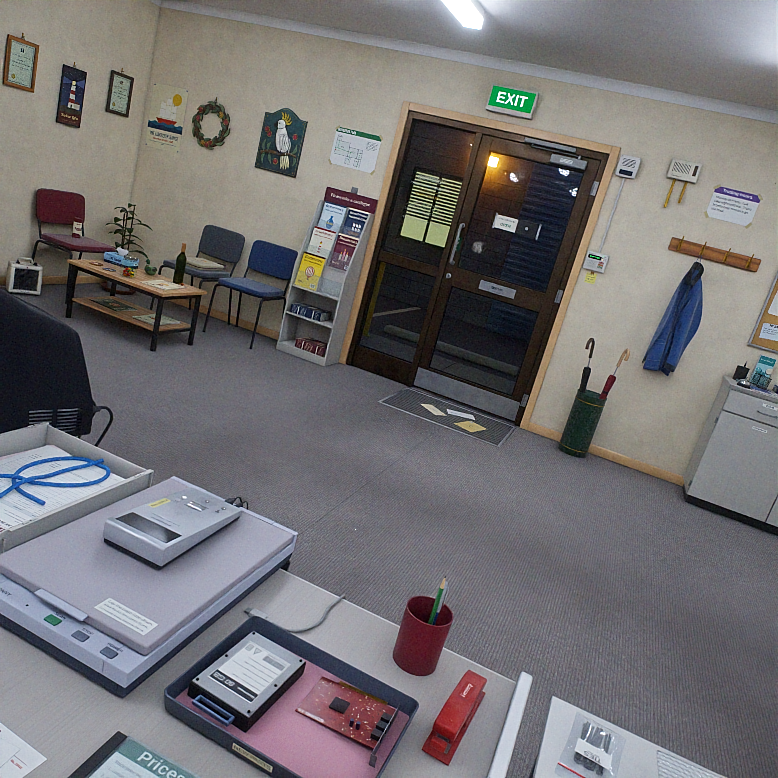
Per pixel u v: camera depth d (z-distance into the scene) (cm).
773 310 442.5
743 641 286.2
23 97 492.3
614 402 492.0
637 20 332.5
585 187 476.4
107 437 317.1
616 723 213.6
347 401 470.0
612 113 460.8
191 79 581.1
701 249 451.8
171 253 619.0
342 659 104.7
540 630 254.4
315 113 543.0
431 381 544.3
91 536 107.2
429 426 463.6
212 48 568.6
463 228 514.2
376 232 538.0
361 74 523.3
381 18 456.3
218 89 572.8
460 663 111.3
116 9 540.6
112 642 88.8
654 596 305.4
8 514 108.6
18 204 518.8
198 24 569.9
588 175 474.3
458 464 405.9
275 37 545.3
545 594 281.7
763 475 423.6
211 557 110.4
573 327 494.3
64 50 510.1
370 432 420.3
